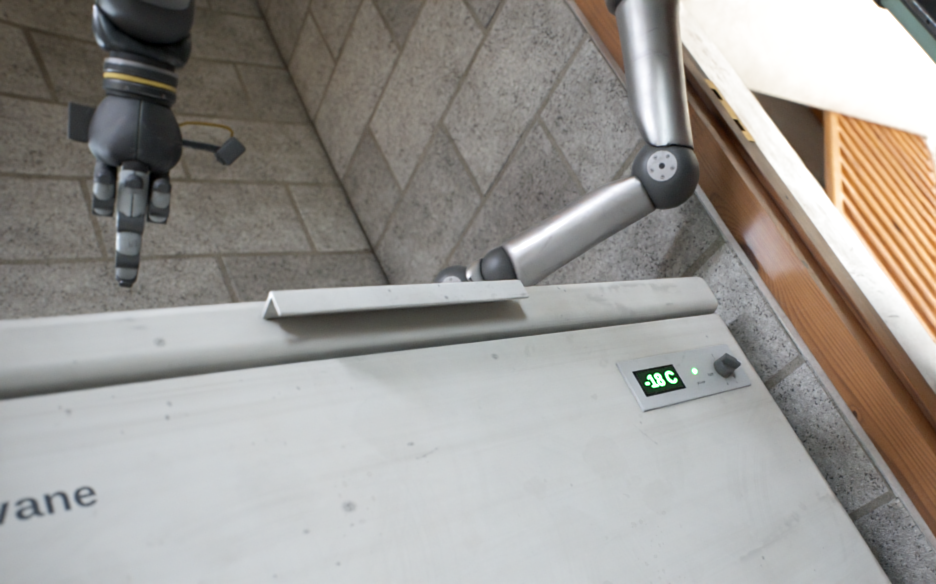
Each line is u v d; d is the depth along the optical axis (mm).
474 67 1481
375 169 1804
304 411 600
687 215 1167
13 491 453
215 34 1982
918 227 3625
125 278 662
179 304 1492
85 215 1477
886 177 3705
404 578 570
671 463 812
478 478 658
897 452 1012
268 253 1688
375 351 686
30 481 461
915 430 989
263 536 528
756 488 871
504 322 784
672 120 1036
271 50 2074
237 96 1902
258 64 2014
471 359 732
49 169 1486
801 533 872
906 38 3480
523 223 1448
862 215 3265
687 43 1507
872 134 3993
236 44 2007
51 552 447
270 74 2015
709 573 753
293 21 2003
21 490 456
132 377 543
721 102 1238
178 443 530
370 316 686
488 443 686
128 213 633
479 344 749
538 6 1329
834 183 3202
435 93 1588
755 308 1104
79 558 454
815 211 1391
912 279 3153
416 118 1652
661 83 1034
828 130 3631
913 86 3953
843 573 874
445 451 655
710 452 860
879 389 1016
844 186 3303
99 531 469
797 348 1070
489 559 620
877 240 3129
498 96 1442
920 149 4457
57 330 518
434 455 646
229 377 580
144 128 627
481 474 663
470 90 1501
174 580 479
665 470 800
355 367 651
